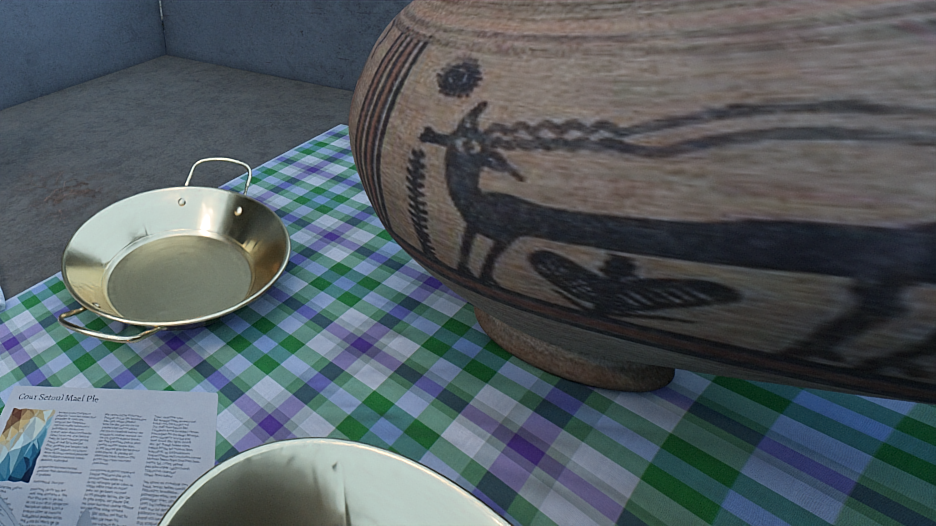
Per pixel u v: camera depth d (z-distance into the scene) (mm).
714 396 518
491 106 393
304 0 1272
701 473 469
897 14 352
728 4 362
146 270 738
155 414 535
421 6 490
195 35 1617
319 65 1290
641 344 401
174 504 403
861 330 355
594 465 463
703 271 353
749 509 456
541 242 382
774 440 496
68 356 620
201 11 1566
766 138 339
